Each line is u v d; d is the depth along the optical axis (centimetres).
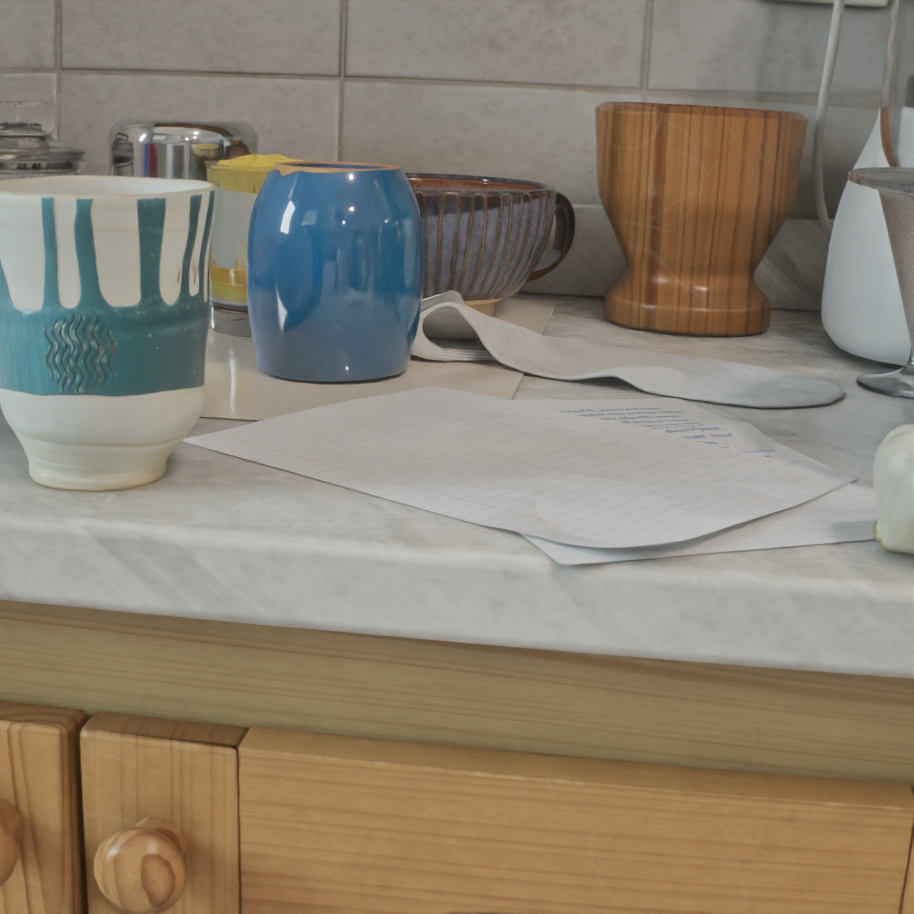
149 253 46.6
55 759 50.9
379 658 50.7
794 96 95.4
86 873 53.2
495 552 45.0
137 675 52.1
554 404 64.9
